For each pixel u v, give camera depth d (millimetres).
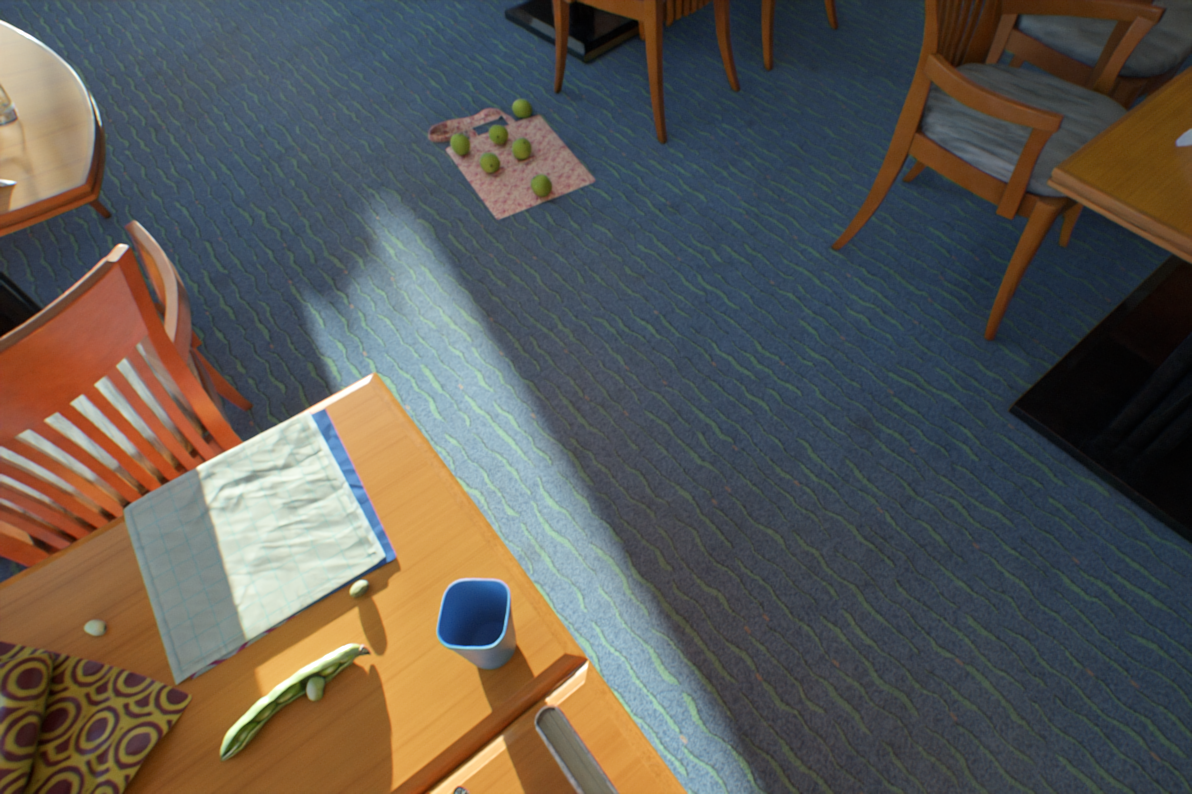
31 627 775
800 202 2339
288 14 3169
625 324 2056
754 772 1382
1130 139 1288
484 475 1778
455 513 838
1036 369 1918
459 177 2467
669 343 2009
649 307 2092
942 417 1839
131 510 852
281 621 768
